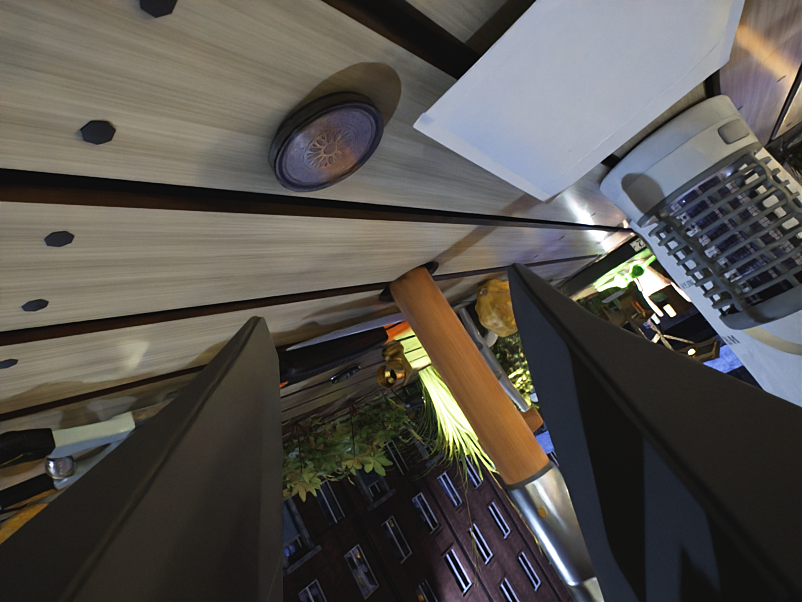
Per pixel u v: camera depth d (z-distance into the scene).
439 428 2.158
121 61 0.109
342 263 0.287
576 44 0.177
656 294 7.913
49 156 0.121
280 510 0.093
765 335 0.416
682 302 10.706
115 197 0.147
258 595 0.079
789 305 0.345
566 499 0.330
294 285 0.278
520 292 0.087
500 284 0.567
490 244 0.434
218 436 0.076
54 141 0.118
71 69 0.105
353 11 0.132
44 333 0.192
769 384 0.679
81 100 0.112
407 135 0.200
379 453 1.828
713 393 0.050
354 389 0.853
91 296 0.183
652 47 0.215
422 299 0.377
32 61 0.099
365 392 1.994
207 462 0.072
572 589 0.321
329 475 1.615
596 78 0.211
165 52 0.112
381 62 0.153
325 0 0.123
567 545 0.320
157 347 0.255
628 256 1.581
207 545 0.068
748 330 0.421
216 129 0.142
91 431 0.270
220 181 0.163
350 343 0.440
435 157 0.230
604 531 0.069
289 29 0.125
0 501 0.301
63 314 0.184
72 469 0.300
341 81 0.151
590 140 0.279
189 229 0.177
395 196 0.245
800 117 0.750
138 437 0.069
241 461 0.082
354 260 0.293
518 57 0.167
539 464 0.338
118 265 0.174
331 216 0.228
